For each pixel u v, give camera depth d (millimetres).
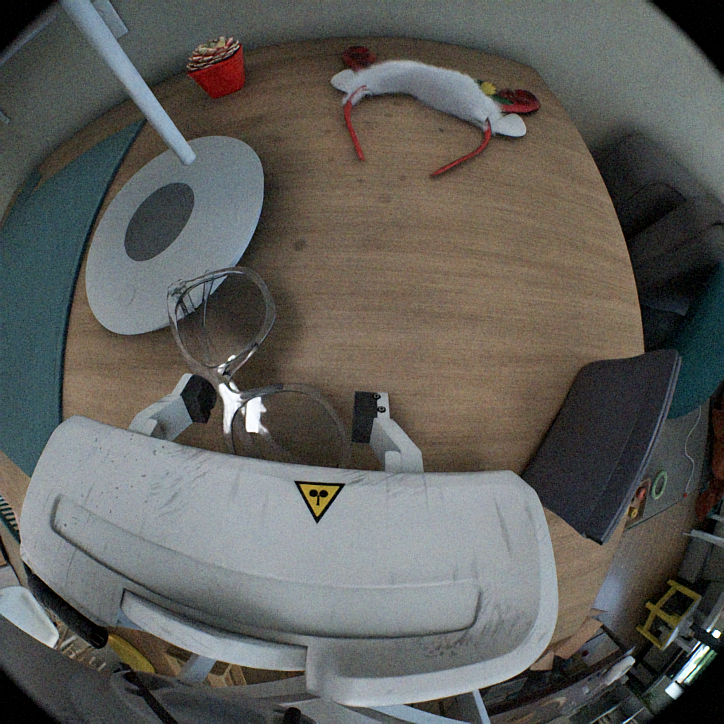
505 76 203
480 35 190
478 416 171
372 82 186
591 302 173
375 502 80
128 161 215
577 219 180
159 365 185
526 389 171
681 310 367
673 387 75
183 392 120
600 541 73
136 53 160
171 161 188
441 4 147
